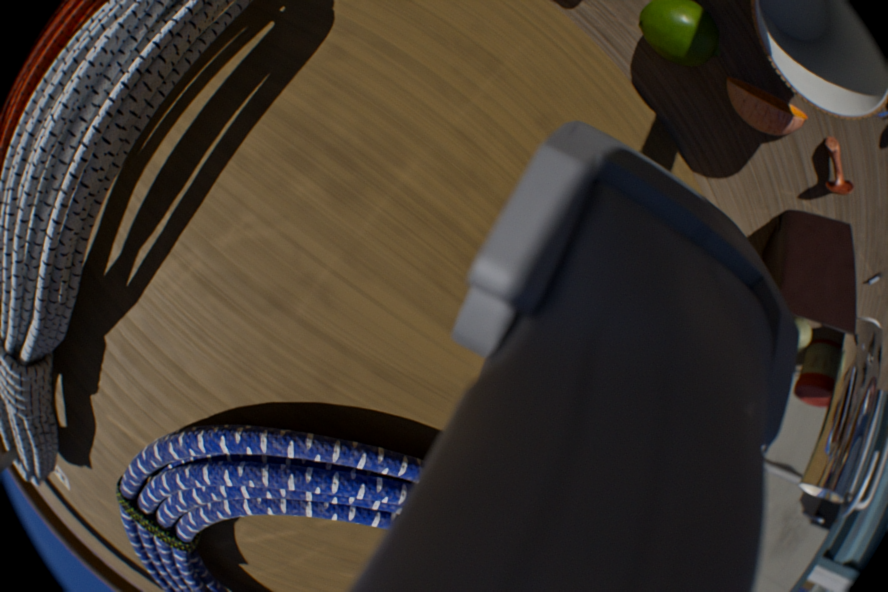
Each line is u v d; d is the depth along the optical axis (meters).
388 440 0.177
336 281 0.160
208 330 0.136
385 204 0.164
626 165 0.059
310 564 0.163
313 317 0.157
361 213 0.160
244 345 0.144
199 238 0.129
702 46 0.109
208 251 0.132
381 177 0.162
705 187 0.267
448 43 0.164
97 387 0.098
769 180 0.179
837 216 0.115
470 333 0.064
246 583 0.141
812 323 0.231
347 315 0.163
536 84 0.188
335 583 0.170
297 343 0.155
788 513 0.392
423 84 0.163
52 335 0.057
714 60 0.133
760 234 0.241
